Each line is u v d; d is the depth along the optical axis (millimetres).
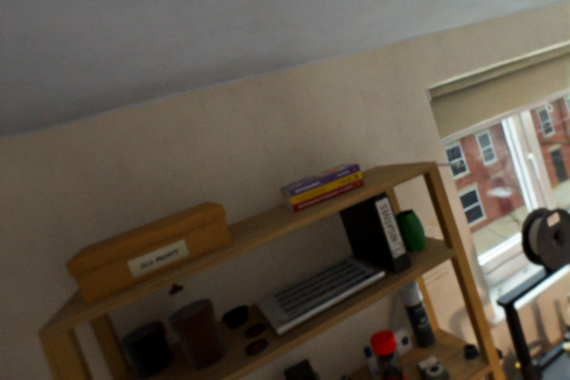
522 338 1222
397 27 1183
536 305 1618
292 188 967
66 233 956
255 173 1161
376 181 1028
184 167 1081
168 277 755
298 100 1231
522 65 1681
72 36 518
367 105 1336
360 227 1113
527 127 1882
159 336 906
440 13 1192
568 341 1245
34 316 924
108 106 969
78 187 973
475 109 1603
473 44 1554
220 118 1129
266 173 1175
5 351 908
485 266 1740
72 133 974
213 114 1121
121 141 1020
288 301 995
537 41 1713
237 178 1139
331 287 990
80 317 691
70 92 752
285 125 1209
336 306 941
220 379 785
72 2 436
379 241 1031
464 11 1290
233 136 1141
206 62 873
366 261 1158
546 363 1231
